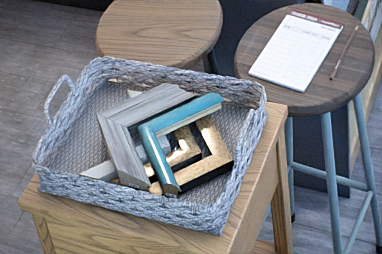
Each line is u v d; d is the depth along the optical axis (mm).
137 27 2038
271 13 1984
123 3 2113
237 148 1490
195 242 1492
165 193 1536
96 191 1561
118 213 1569
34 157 1613
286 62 1846
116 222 1555
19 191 2708
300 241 2383
